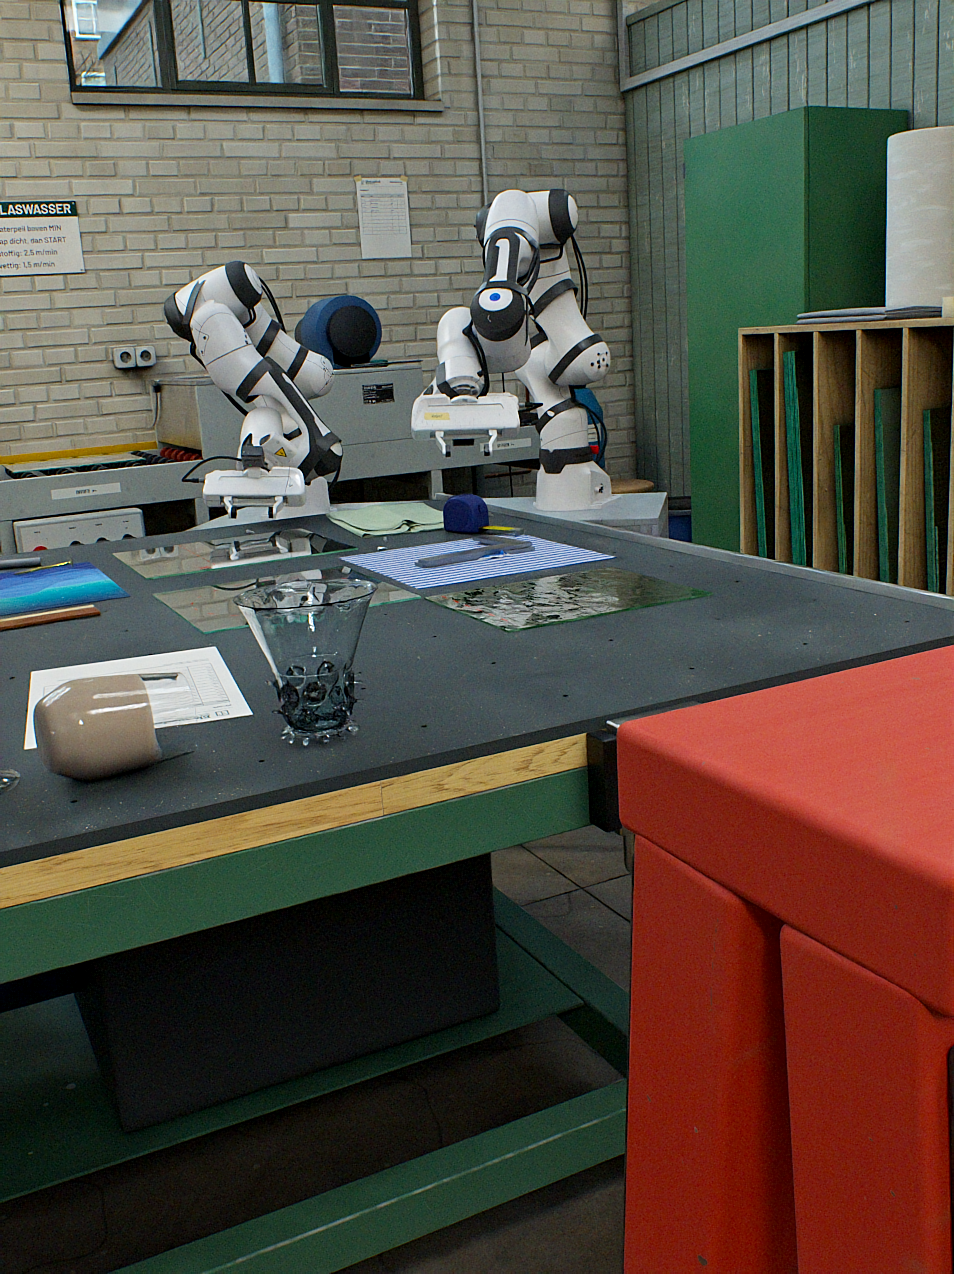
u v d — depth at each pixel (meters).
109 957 1.531
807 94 4.049
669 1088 0.249
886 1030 0.186
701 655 1.259
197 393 3.637
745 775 0.212
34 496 3.479
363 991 1.712
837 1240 0.206
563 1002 1.851
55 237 4.085
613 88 4.937
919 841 0.181
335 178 4.490
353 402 3.866
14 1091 1.707
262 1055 1.658
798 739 0.228
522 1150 1.528
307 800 0.967
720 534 4.195
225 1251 1.382
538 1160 1.542
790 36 4.069
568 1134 1.557
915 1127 0.184
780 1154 0.245
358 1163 1.783
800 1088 0.209
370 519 2.321
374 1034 1.735
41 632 1.566
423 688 1.204
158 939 0.931
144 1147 1.568
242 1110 1.634
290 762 1.014
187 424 3.813
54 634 1.550
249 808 0.945
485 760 1.036
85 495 3.543
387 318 4.687
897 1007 0.183
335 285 4.566
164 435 4.140
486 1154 1.523
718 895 0.222
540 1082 1.950
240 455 2.412
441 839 1.031
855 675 0.266
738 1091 0.233
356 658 1.336
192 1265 1.363
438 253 4.729
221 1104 1.650
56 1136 1.601
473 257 4.803
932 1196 0.185
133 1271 1.359
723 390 4.049
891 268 3.361
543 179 4.874
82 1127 1.617
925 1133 0.183
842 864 0.189
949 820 0.188
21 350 4.111
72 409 4.221
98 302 4.192
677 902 0.235
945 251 3.249
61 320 4.148
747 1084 0.234
